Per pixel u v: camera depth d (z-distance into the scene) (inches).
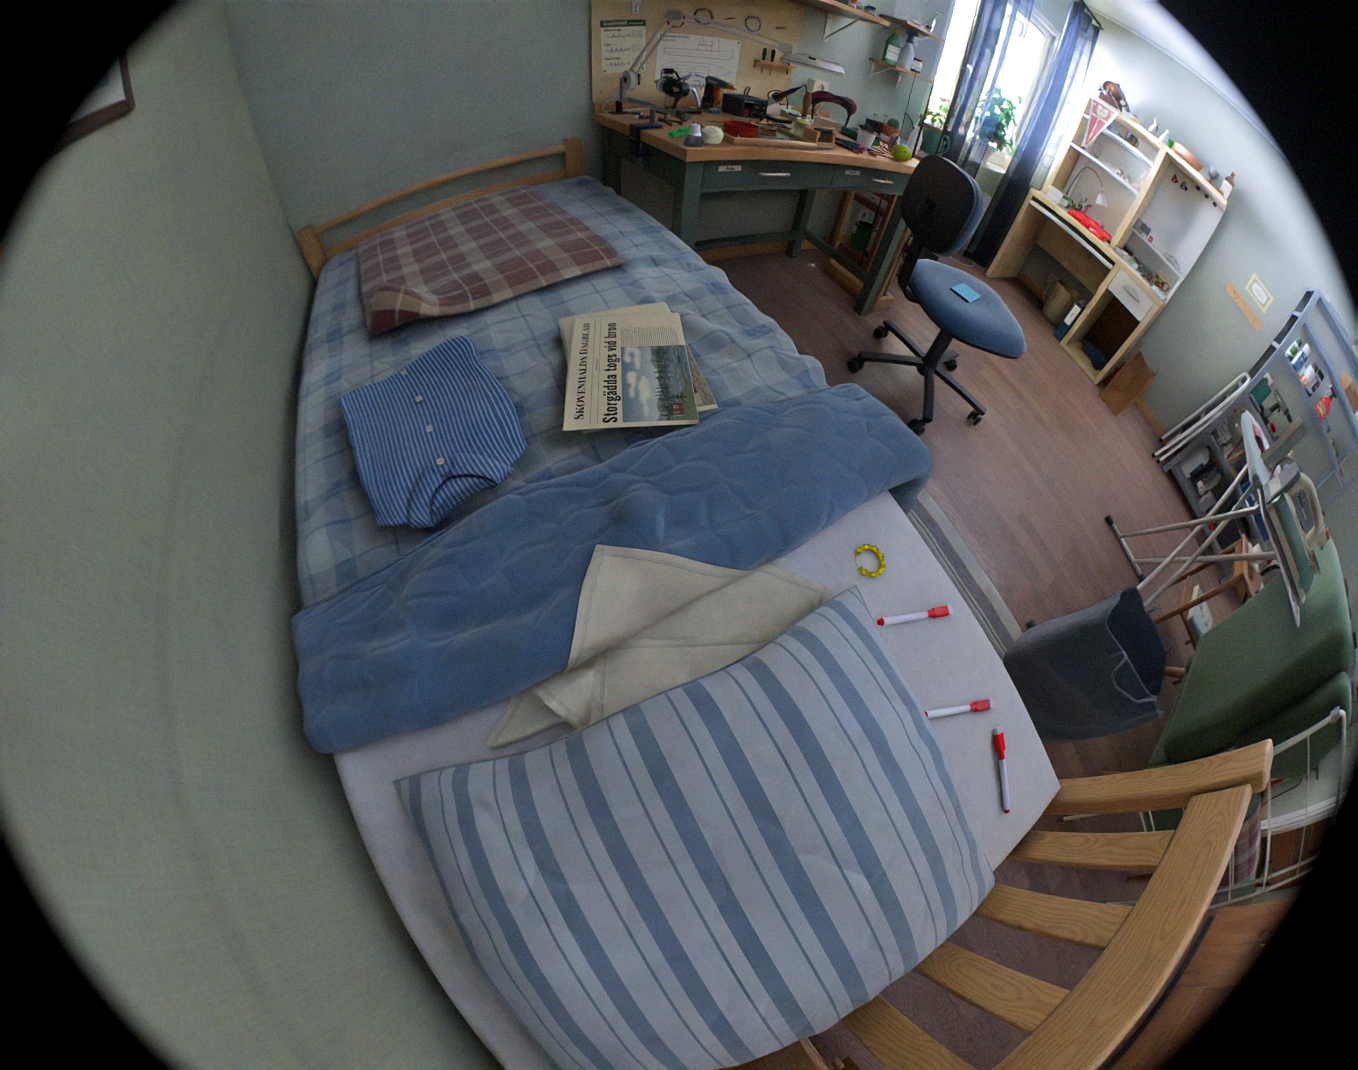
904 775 13.54
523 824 13.06
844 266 62.64
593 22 26.17
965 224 28.84
